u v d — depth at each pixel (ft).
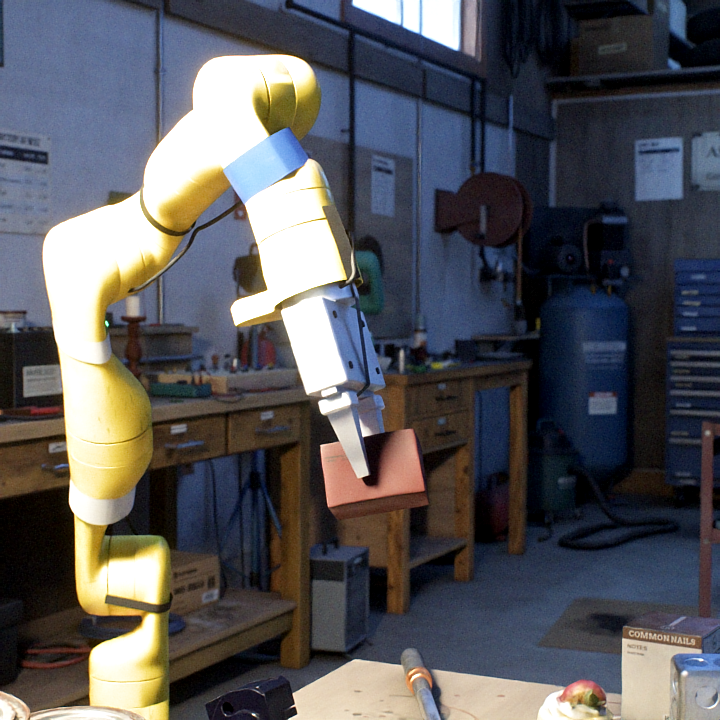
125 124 14.521
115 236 4.275
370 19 19.652
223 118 3.478
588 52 26.287
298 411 13.790
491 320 24.552
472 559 18.541
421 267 21.672
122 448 4.644
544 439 23.217
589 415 24.590
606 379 24.616
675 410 24.612
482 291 24.113
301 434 13.954
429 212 21.905
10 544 12.986
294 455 13.964
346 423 3.337
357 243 19.452
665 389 26.405
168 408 11.550
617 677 13.802
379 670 5.278
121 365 4.575
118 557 5.026
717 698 4.134
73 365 4.475
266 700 4.078
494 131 24.452
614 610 16.707
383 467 3.385
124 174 14.527
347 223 19.153
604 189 26.789
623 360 24.874
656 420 26.508
